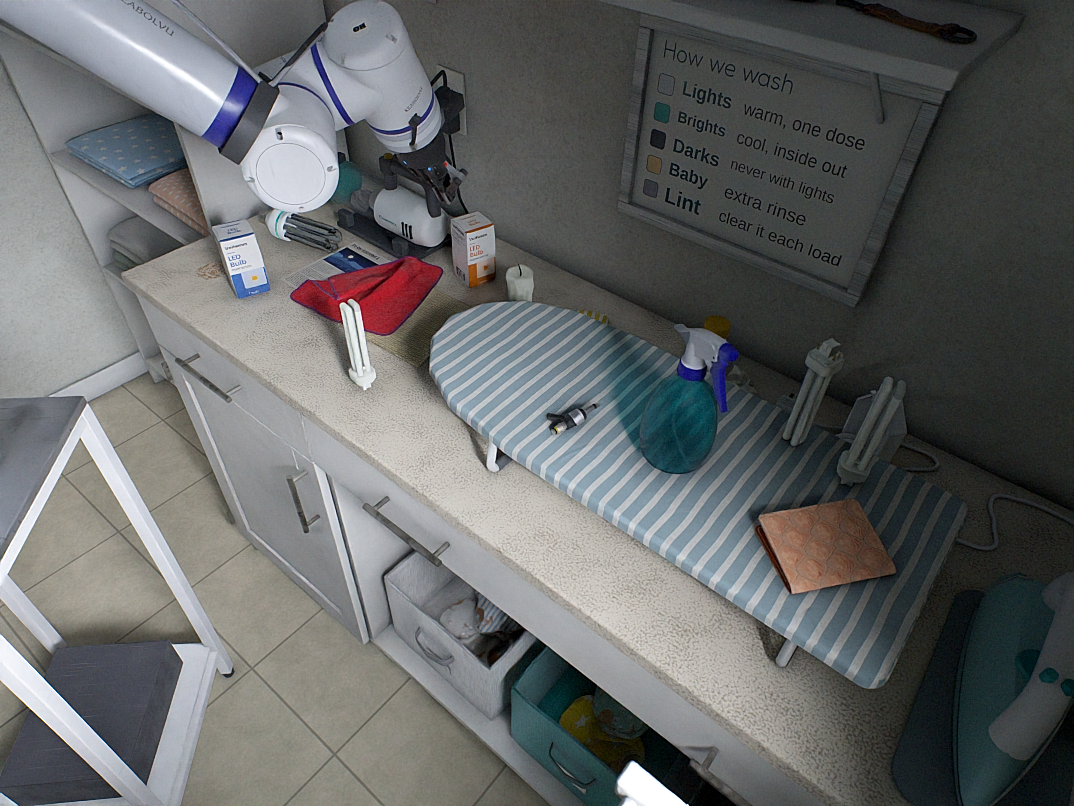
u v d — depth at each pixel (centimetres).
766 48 94.0
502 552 93.4
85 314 223.7
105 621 181.7
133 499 126.4
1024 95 81.3
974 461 108.2
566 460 90.0
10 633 178.9
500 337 107.2
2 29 163.8
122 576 190.9
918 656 84.8
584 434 93.3
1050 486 102.9
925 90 85.2
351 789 155.5
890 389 77.6
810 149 98.3
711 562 79.8
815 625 74.8
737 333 123.6
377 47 84.7
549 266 141.2
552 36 116.2
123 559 194.6
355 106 89.7
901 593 77.9
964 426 106.3
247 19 134.9
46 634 152.9
